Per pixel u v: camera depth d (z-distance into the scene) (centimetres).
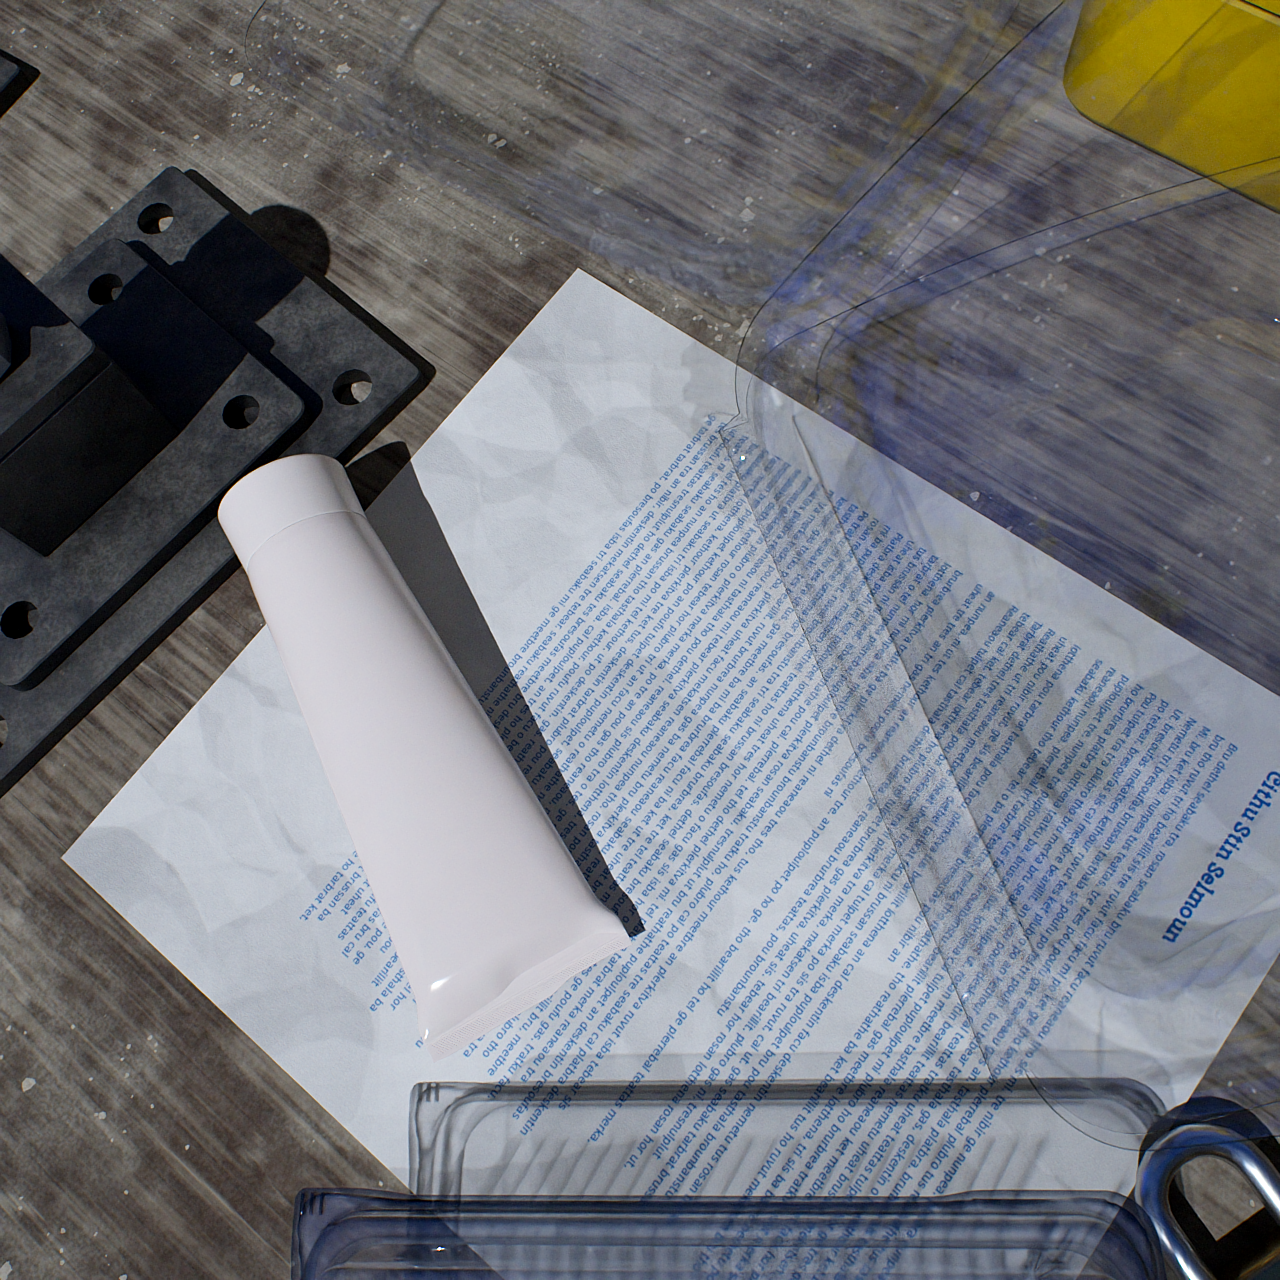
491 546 38.7
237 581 39.4
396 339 41.8
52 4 49.0
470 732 34.3
